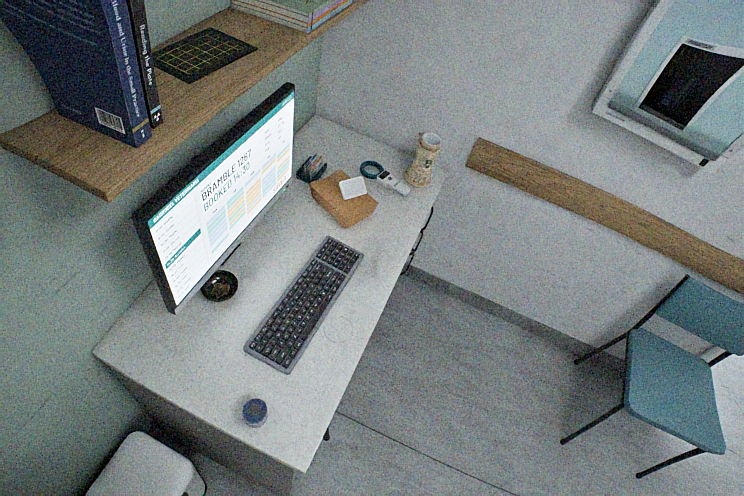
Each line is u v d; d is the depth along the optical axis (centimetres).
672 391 153.8
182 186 77.1
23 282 69.3
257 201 111.1
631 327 186.4
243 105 117.7
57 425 93.4
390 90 151.3
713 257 142.4
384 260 130.5
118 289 98.8
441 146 159.4
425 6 126.2
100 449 116.6
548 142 142.0
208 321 107.3
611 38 111.2
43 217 68.3
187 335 104.0
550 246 172.8
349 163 155.4
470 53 131.3
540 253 177.5
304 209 137.1
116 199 85.7
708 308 146.7
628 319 183.8
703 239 141.5
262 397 98.4
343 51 147.5
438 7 124.9
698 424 146.7
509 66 129.4
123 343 99.3
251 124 91.4
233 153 89.2
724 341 151.9
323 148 157.7
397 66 143.8
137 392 112.5
